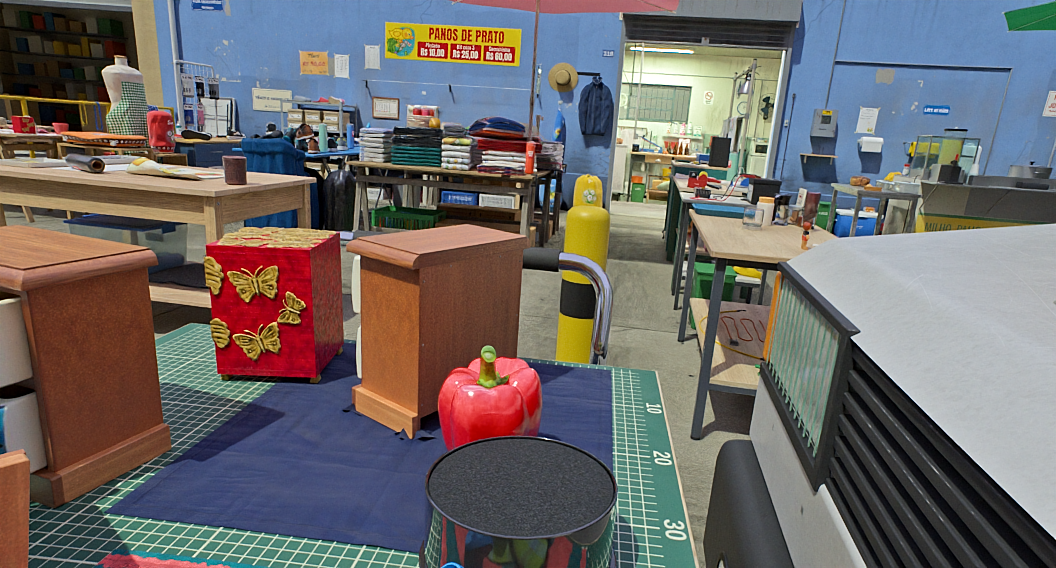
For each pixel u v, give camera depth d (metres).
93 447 0.432
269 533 0.398
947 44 7.089
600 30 7.700
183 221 2.575
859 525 0.566
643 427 0.580
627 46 11.547
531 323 3.449
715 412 2.484
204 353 0.678
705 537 1.040
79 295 0.407
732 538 0.819
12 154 6.606
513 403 0.442
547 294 4.072
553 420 0.580
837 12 7.199
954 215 5.444
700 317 2.918
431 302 0.510
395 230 5.047
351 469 0.475
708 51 11.408
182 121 8.916
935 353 0.498
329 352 0.655
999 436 0.381
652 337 3.356
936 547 0.423
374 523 0.414
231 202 2.642
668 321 3.667
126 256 0.428
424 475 0.474
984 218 5.409
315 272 0.598
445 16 7.984
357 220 4.862
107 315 0.427
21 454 0.277
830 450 0.635
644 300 4.094
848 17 7.192
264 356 0.606
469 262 0.538
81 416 0.421
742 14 7.181
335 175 5.008
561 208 8.332
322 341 0.629
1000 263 0.678
